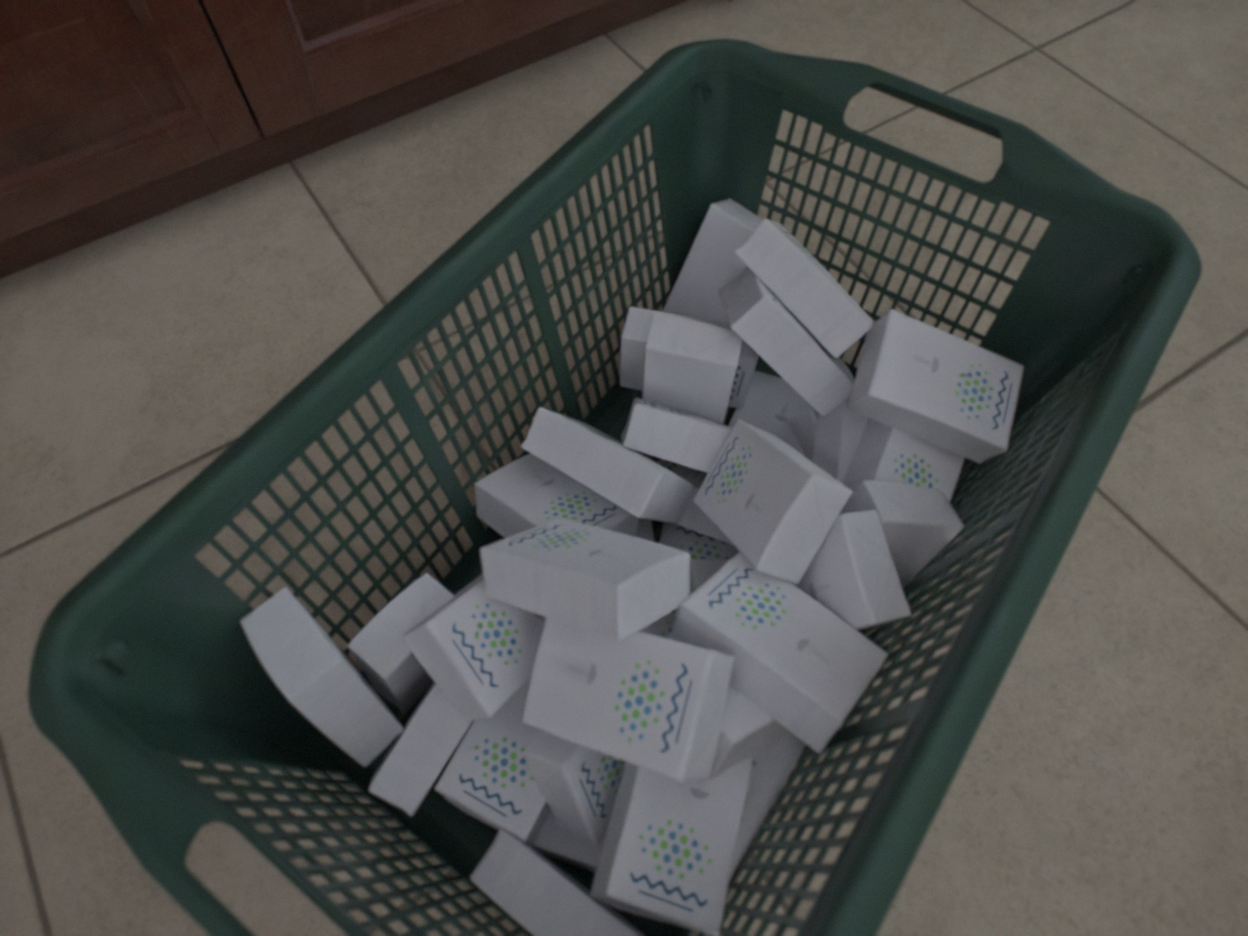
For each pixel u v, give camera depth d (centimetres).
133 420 72.8
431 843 54.2
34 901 53.9
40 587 64.9
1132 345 45.6
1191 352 74.7
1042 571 39.3
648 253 66.2
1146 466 68.8
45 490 69.3
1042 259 56.1
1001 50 97.2
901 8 101.7
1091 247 53.8
